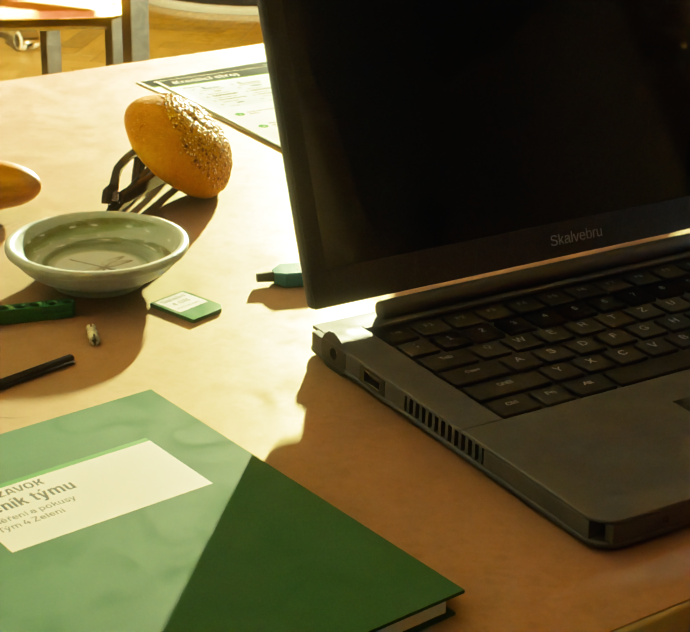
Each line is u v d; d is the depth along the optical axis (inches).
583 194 35.45
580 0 35.37
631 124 36.07
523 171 34.69
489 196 34.28
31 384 31.19
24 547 25.17
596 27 35.59
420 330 32.47
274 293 35.45
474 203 34.10
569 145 35.26
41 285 35.61
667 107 36.55
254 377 31.65
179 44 170.39
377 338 31.99
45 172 42.49
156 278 36.10
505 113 34.46
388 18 33.07
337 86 32.52
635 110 36.12
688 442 28.28
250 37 173.61
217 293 35.39
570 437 28.37
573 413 29.20
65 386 31.14
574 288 34.59
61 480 27.08
